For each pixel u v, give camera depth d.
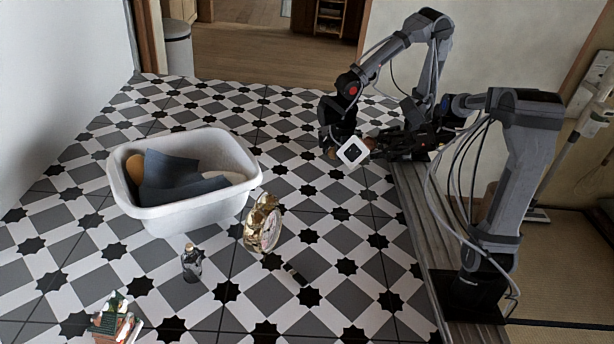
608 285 1.980
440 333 0.760
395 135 0.966
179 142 0.998
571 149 2.209
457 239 0.938
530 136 0.597
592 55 1.873
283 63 3.962
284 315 0.759
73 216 0.908
